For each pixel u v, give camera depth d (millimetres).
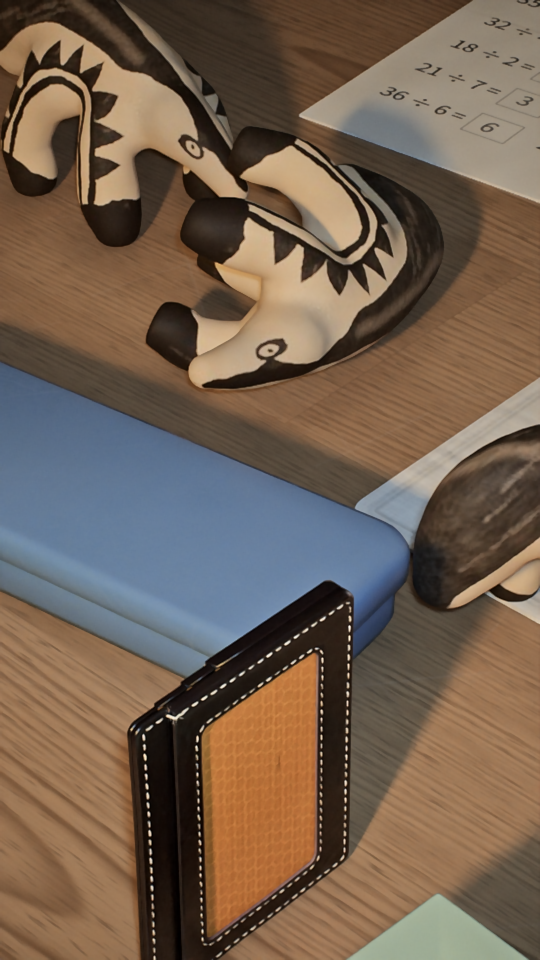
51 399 831
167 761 615
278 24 1130
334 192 884
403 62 1097
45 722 751
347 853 701
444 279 953
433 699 758
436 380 898
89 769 734
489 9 1139
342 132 1047
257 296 924
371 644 779
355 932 681
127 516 779
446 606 741
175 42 1116
